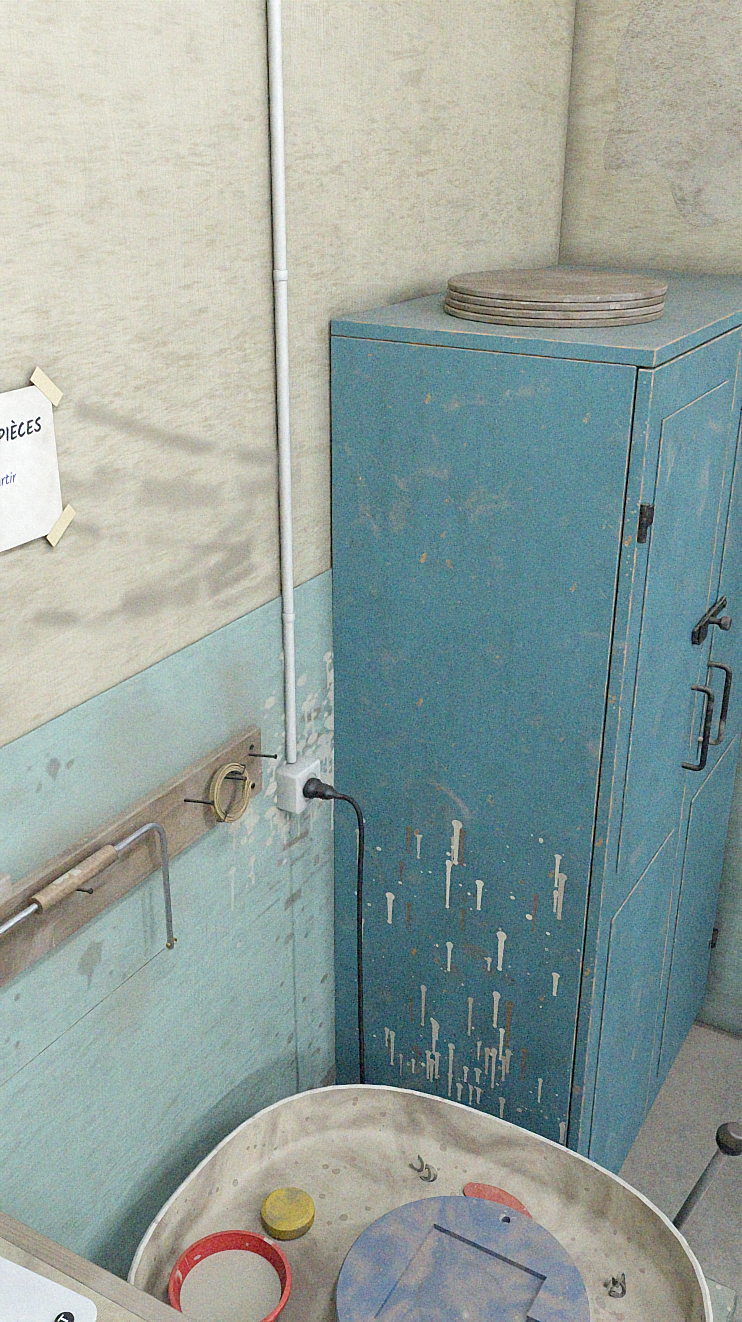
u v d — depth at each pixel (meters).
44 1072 1.439
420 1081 2.051
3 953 1.309
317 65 1.506
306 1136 1.800
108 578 1.362
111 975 1.514
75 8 1.157
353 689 1.836
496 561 1.639
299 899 1.903
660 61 2.084
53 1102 1.466
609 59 2.125
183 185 1.338
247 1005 1.828
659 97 2.104
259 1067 1.902
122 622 1.399
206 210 1.379
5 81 1.104
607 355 1.467
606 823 1.695
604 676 1.617
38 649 1.288
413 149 1.745
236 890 1.732
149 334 1.338
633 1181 2.305
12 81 1.111
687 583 1.779
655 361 1.444
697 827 2.206
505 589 1.647
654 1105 2.481
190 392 1.420
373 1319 1.438
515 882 1.808
